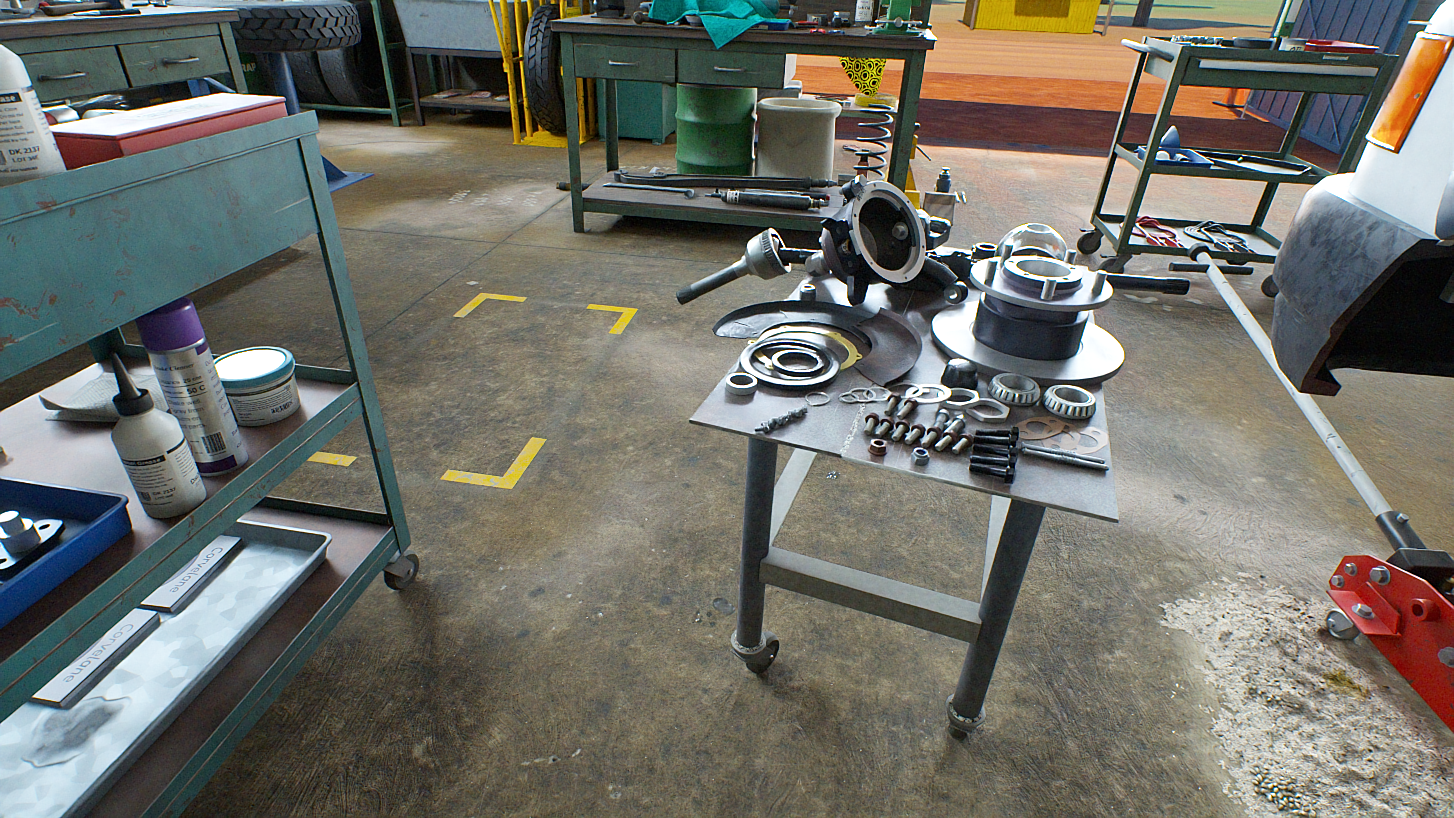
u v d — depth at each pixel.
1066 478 0.905
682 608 1.445
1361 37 5.210
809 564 1.125
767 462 1.040
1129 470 1.899
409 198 3.808
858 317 1.301
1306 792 1.149
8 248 0.678
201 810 1.079
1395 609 1.352
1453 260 1.388
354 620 1.394
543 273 2.959
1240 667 1.355
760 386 1.079
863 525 1.678
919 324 1.286
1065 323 1.133
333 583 1.267
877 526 1.677
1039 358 1.153
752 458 1.042
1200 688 1.320
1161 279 1.438
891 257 1.377
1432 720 1.277
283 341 2.376
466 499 1.714
